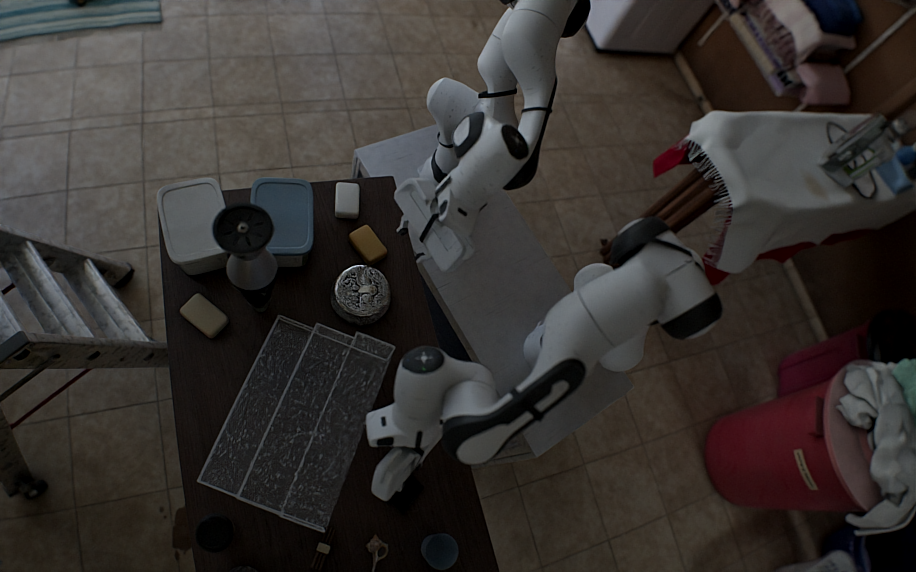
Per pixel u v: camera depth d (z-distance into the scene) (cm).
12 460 123.2
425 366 80.9
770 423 180.7
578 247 239.1
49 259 136.2
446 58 266.2
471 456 77.0
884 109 206.3
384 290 113.5
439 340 179.7
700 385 226.8
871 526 146.3
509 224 159.3
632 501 196.3
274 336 108.9
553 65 97.3
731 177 155.1
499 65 117.4
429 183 99.9
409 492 102.8
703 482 207.7
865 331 197.6
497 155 84.8
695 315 77.3
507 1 104.2
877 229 221.4
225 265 110.6
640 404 214.6
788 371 234.8
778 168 163.2
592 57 299.8
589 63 296.6
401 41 262.2
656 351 227.6
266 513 94.9
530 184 246.6
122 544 145.5
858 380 153.9
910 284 209.8
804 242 193.2
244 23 239.8
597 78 292.9
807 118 181.1
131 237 184.5
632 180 266.8
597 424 205.6
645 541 191.0
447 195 90.3
